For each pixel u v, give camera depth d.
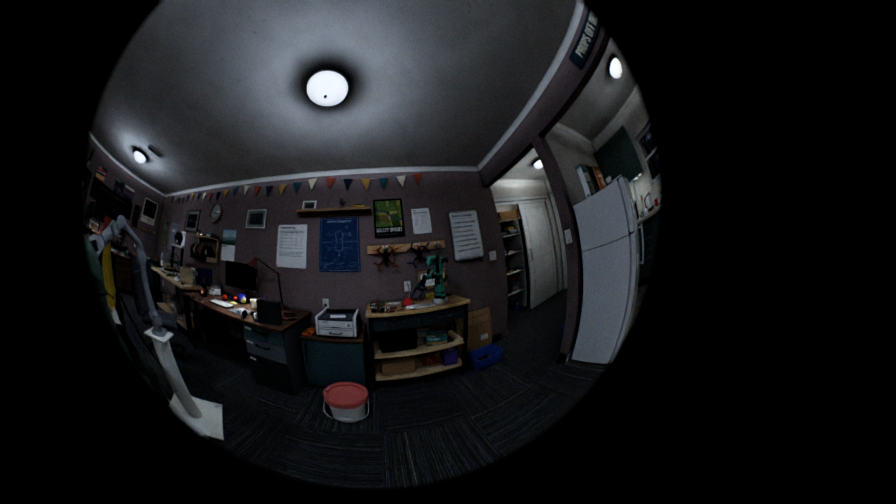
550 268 1.949
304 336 1.129
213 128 1.173
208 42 0.434
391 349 1.165
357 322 1.311
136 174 1.168
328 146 1.740
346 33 0.703
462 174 2.196
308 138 1.592
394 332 1.433
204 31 0.337
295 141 1.608
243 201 2.118
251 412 0.325
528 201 2.443
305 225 1.984
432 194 2.096
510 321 1.710
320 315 1.312
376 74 1.008
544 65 0.602
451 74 0.964
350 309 1.529
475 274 1.717
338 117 1.380
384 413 0.606
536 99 0.922
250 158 1.751
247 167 1.912
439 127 1.517
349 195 2.113
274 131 1.428
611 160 0.657
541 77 0.721
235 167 1.865
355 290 1.715
